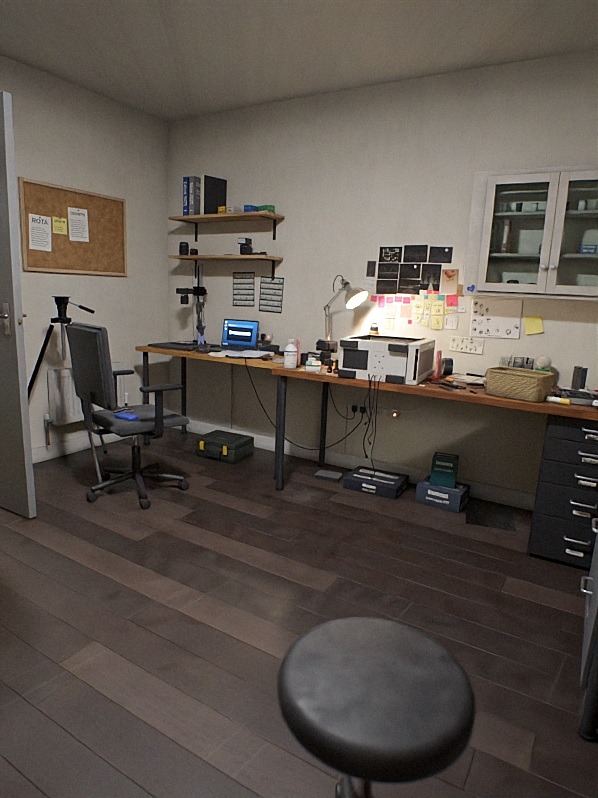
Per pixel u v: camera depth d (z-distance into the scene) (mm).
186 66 2862
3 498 2600
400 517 2753
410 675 834
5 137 2145
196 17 2326
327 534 2521
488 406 2963
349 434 3468
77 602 1879
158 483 3076
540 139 2610
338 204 3249
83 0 2203
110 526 2495
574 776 1250
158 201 3906
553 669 1634
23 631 1701
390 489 2995
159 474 2956
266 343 3705
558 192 2440
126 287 3765
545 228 2495
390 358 2566
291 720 758
